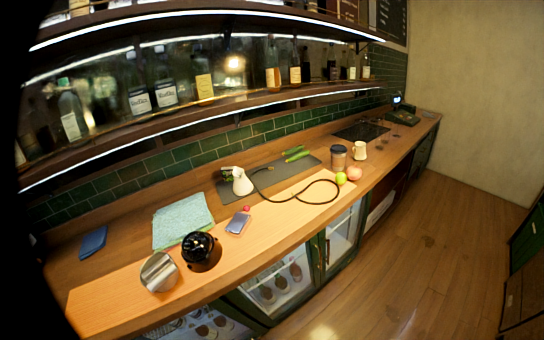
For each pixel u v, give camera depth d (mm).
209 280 353
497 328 469
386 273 1110
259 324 619
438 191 1945
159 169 612
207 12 429
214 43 633
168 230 459
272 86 738
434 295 865
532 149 1211
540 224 645
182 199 639
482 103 1592
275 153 1073
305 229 559
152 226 464
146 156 553
